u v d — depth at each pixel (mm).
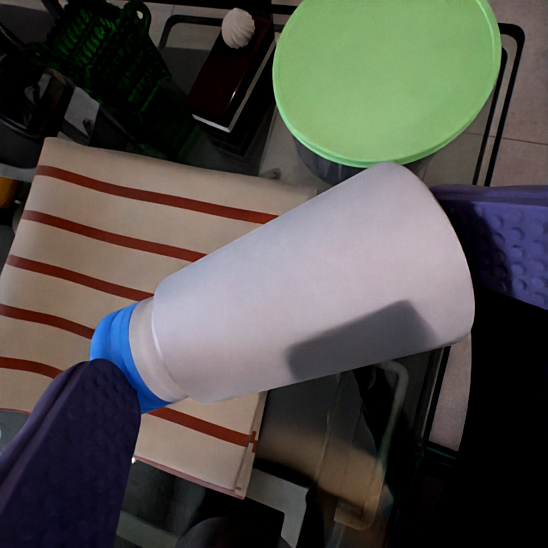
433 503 693
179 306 81
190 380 81
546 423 311
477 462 386
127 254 350
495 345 388
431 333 73
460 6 230
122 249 352
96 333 92
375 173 79
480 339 415
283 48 251
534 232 55
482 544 341
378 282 68
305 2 251
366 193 75
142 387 87
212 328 77
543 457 308
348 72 239
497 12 1052
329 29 246
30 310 348
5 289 350
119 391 79
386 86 233
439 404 957
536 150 985
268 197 326
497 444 364
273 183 328
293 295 72
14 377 345
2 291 351
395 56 234
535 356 330
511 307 362
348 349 75
